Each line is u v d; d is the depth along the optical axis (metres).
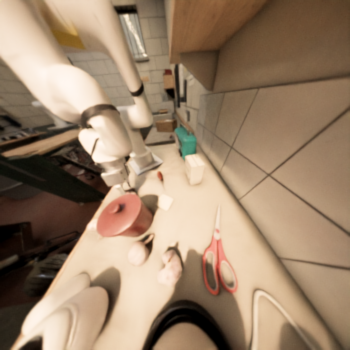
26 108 2.024
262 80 0.179
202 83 0.349
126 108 0.300
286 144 0.149
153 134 0.957
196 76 0.332
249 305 0.150
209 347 0.106
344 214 0.105
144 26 1.697
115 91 2.315
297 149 0.137
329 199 0.114
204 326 0.130
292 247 0.161
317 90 0.111
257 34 0.176
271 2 0.149
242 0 0.141
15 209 1.356
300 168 0.136
